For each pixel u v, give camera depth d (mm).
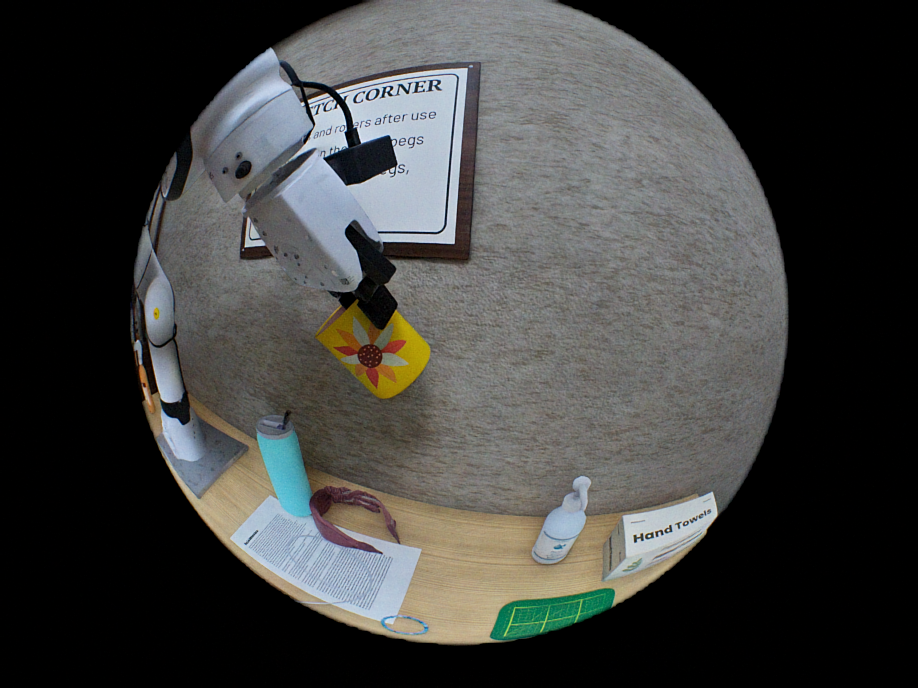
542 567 333
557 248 408
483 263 430
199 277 566
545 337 429
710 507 241
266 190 178
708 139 301
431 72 385
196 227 552
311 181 176
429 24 365
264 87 111
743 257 330
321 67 421
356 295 267
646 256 382
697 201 344
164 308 302
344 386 504
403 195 427
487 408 461
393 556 355
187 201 562
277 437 367
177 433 342
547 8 293
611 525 408
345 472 541
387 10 360
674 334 388
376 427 504
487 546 398
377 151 233
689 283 371
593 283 405
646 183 363
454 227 421
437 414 478
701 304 370
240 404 586
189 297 590
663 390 403
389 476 519
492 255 426
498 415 459
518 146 394
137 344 346
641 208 372
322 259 206
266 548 262
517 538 416
